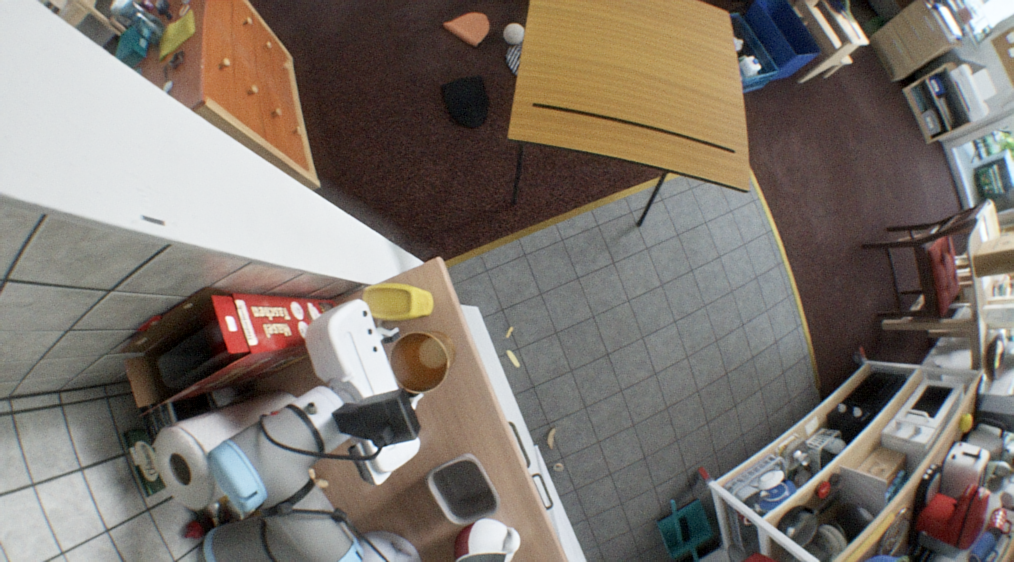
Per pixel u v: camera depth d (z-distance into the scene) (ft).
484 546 1.498
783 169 4.963
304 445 0.915
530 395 4.686
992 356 2.085
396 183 4.918
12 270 0.277
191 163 0.699
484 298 4.789
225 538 0.806
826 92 5.129
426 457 1.787
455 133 4.978
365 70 5.081
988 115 3.002
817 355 4.705
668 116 2.498
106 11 3.677
